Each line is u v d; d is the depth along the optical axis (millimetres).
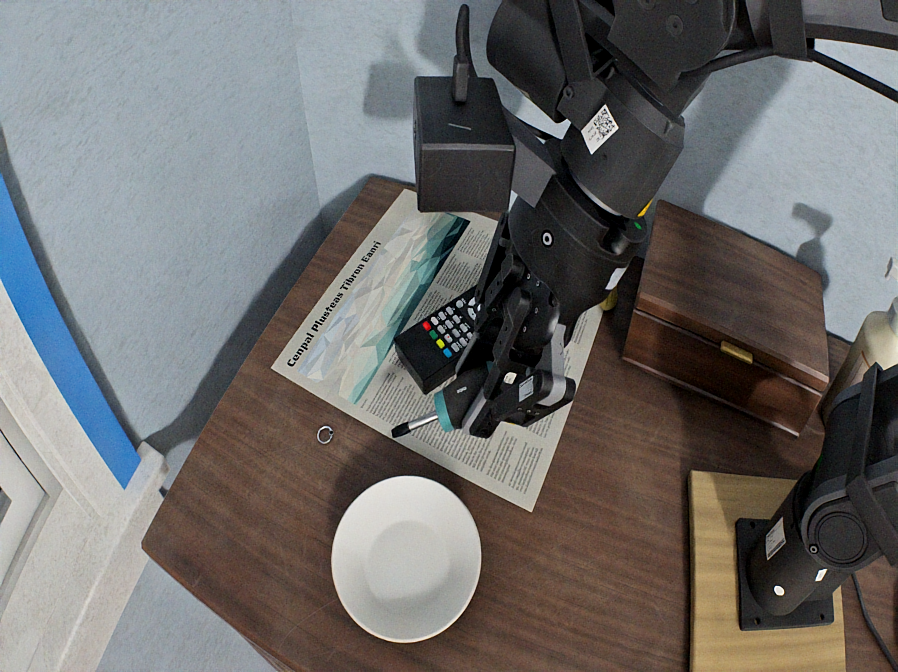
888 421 248
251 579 376
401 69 578
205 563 381
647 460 432
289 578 379
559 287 296
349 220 614
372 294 544
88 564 416
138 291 464
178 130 464
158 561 380
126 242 434
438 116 252
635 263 568
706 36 187
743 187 488
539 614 363
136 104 399
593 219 270
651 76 217
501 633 356
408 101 602
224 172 551
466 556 372
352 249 585
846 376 401
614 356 496
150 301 484
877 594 331
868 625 314
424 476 430
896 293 447
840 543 240
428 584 371
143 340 485
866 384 255
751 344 404
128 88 384
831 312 512
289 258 723
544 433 450
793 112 413
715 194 509
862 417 241
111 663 474
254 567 382
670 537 391
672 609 357
